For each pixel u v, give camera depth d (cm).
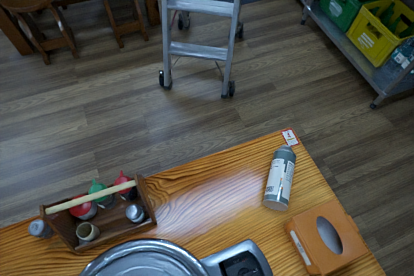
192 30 213.0
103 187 63.4
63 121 167.7
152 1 195.9
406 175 158.4
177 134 166.2
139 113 172.7
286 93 185.3
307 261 62.9
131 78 186.7
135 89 182.1
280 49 206.3
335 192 151.6
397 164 161.7
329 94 186.3
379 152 165.3
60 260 65.1
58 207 55.1
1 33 203.3
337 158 162.2
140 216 67.8
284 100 182.3
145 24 214.4
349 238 61.3
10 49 195.7
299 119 175.1
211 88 185.0
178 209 72.2
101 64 191.9
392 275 131.8
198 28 214.4
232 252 67.1
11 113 169.1
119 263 64.8
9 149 157.0
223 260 66.1
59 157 155.8
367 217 145.3
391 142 169.1
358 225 143.1
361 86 191.0
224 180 76.7
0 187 145.9
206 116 173.5
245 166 79.1
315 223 62.6
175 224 70.3
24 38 183.9
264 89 186.3
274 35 213.8
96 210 69.7
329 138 168.9
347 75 195.7
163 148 161.1
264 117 174.9
